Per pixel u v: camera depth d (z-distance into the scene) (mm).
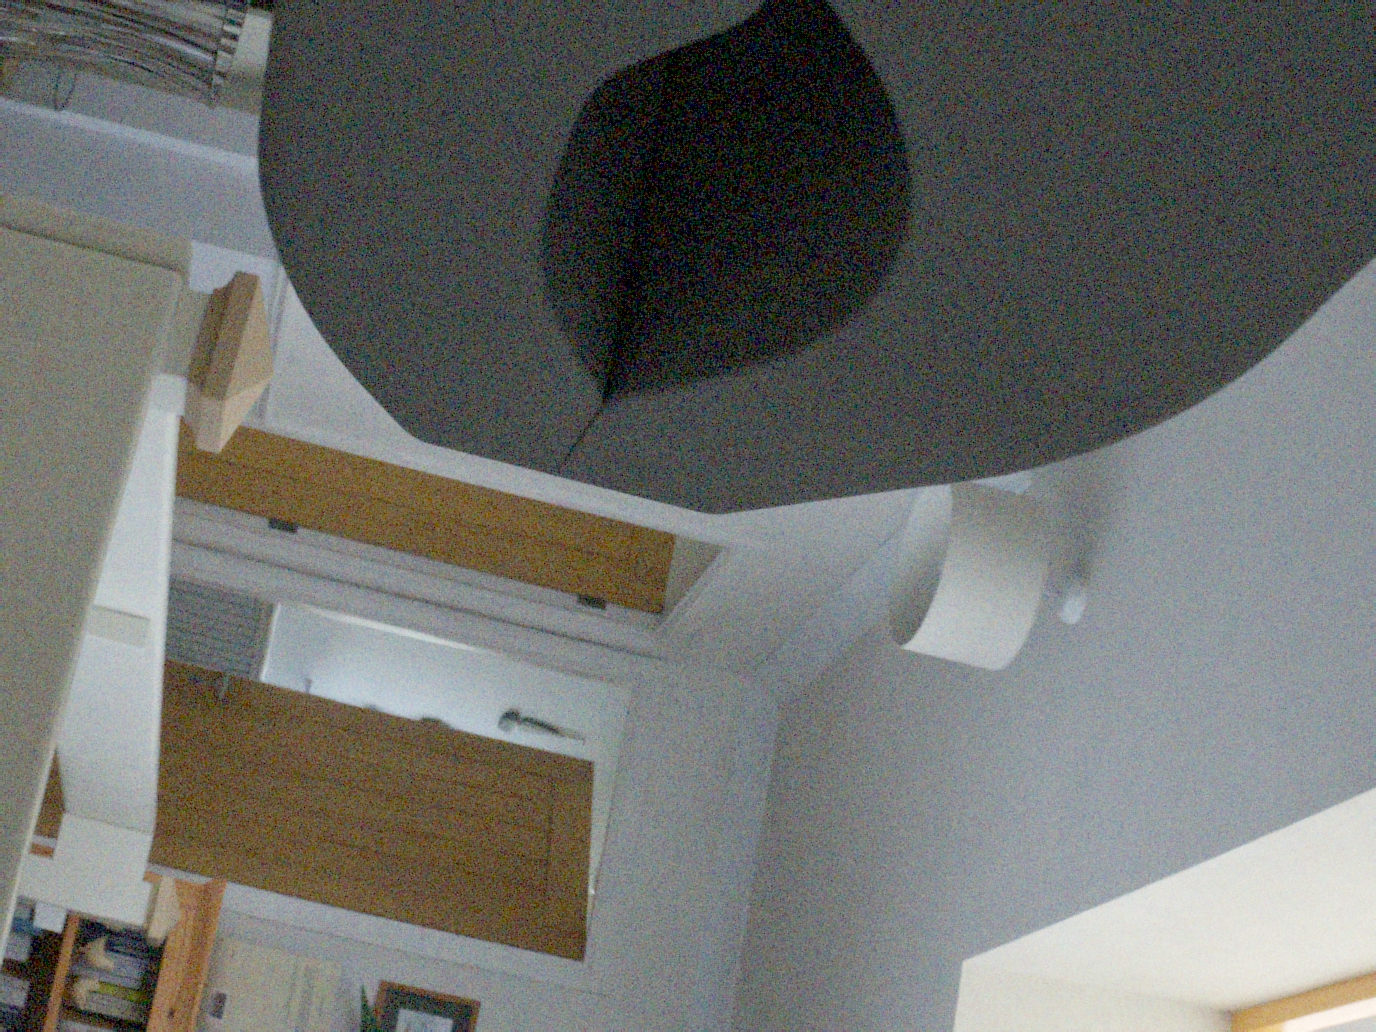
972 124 110
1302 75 102
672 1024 5265
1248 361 126
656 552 5518
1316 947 3260
